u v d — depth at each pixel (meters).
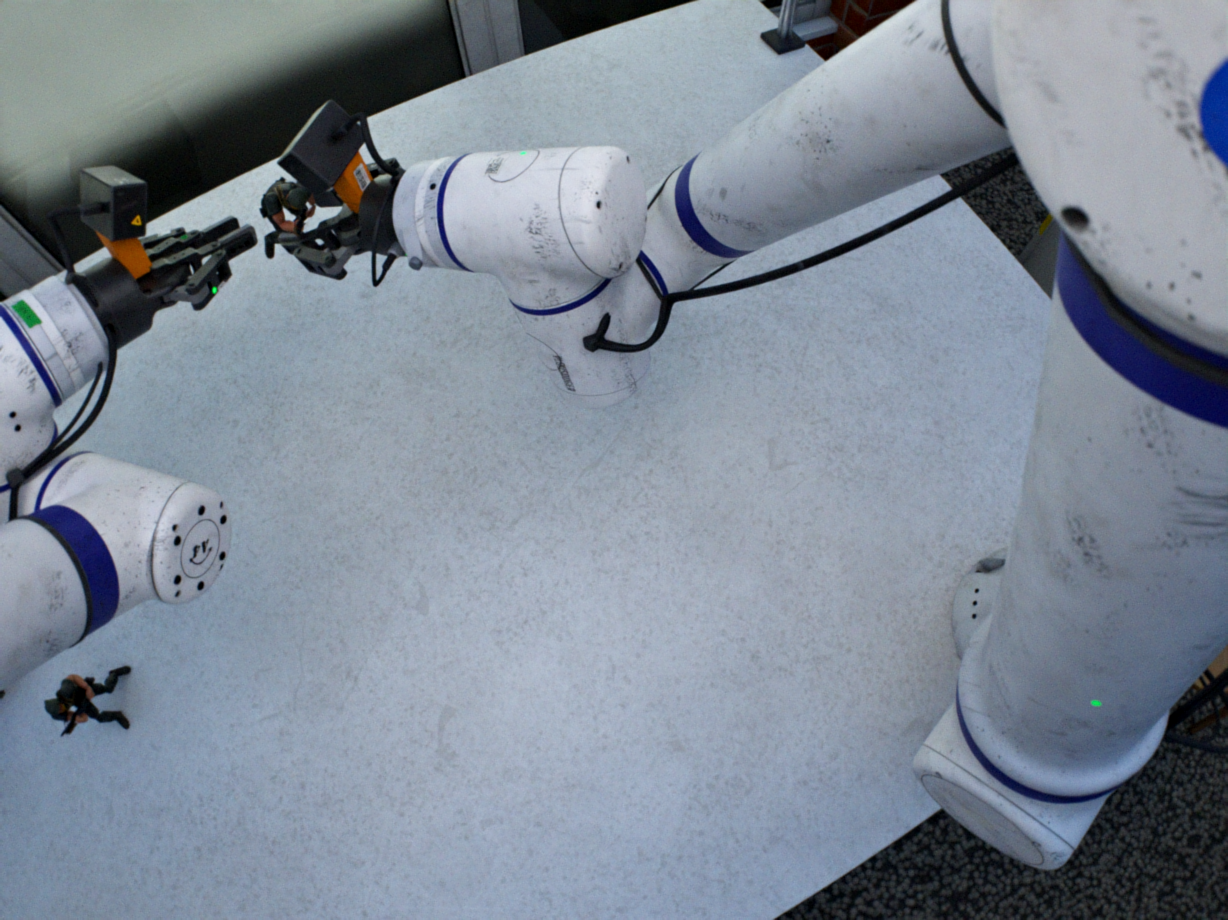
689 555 0.845
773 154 0.465
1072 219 0.162
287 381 0.941
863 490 0.872
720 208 0.545
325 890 0.706
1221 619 0.250
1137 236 0.146
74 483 0.506
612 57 1.177
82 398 0.940
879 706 0.775
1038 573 0.313
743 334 0.957
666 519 0.862
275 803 0.740
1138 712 0.338
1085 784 0.426
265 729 0.771
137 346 0.971
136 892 0.695
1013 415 0.908
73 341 0.495
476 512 0.868
